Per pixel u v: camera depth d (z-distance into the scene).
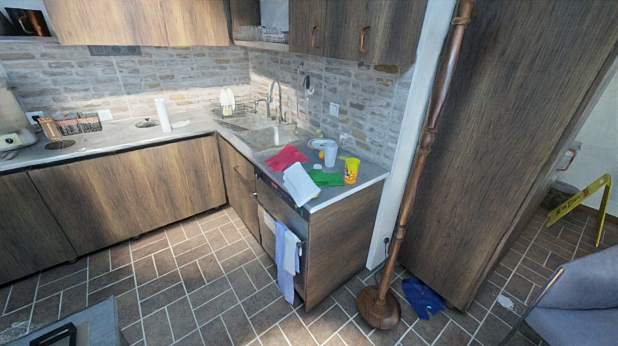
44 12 1.611
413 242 1.690
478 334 1.518
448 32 1.178
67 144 1.600
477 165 1.235
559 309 1.219
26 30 1.520
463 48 1.147
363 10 0.987
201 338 1.438
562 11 0.879
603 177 2.181
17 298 1.609
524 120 1.043
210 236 2.147
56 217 1.621
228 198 2.393
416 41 1.116
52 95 1.794
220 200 2.360
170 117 2.211
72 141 1.660
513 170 1.122
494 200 1.218
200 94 2.414
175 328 1.480
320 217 1.242
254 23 2.108
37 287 1.679
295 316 1.568
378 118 1.441
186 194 2.119
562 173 2.727
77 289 1.676
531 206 1.397
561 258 2.084
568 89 0.919
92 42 1.571
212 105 2.523
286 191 1.283
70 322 0.603
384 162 1.487
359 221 1.530
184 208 2.160
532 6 0.934
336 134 1.768
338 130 1.746
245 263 1.911
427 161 1.444
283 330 1.492
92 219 1.754
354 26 1.042
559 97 0.943
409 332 1.511
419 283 1.783
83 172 1.612
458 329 1.539
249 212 1.967
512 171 1.126
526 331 1.546
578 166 2.614
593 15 0.829
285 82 2.111
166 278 1.772
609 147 2.410
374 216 1.637
